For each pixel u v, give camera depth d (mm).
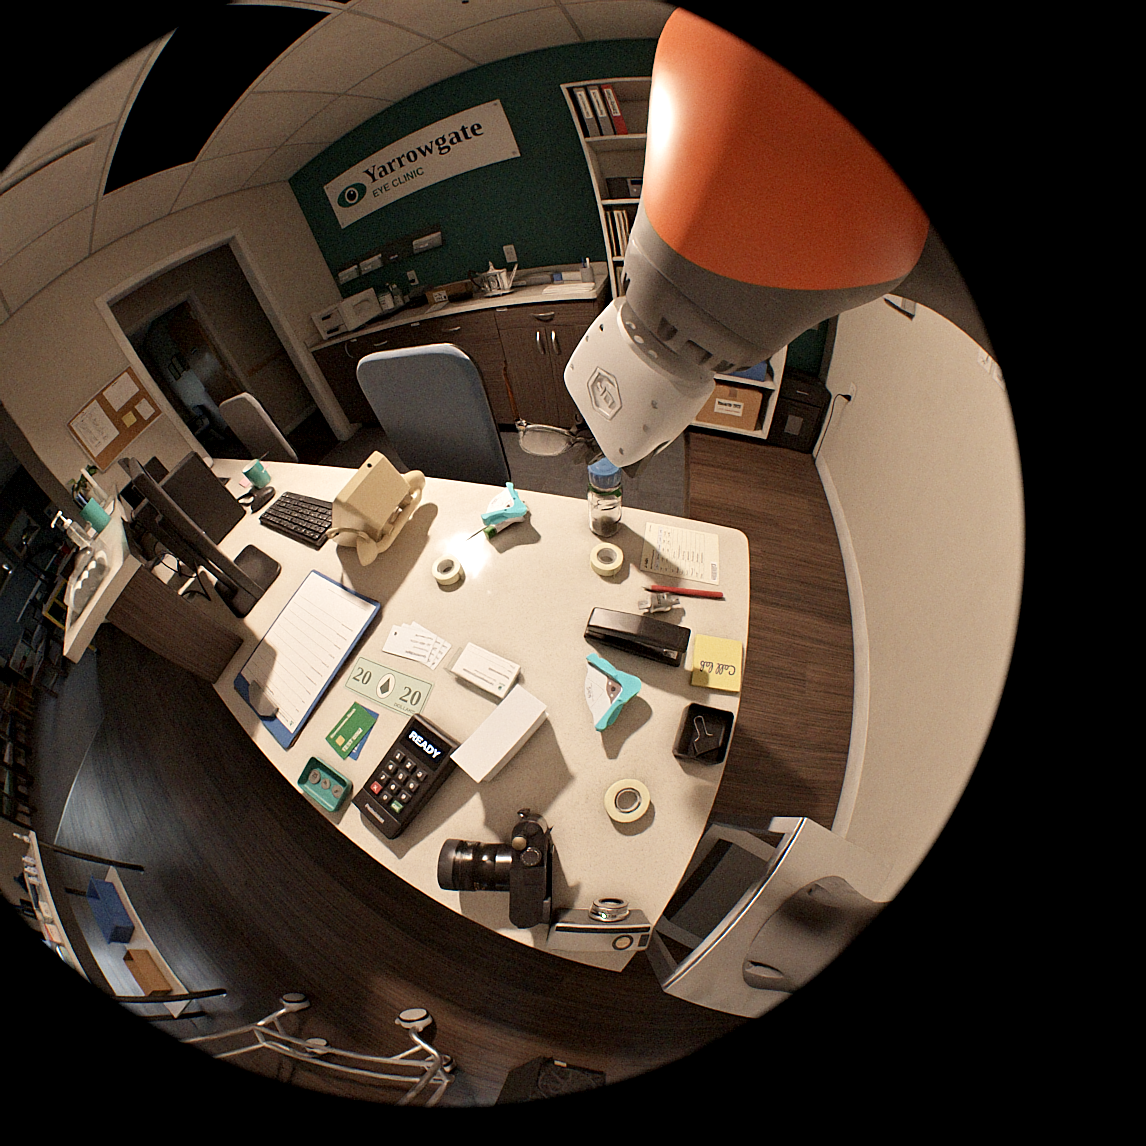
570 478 1720
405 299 2205
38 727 1708
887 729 276
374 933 577
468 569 605
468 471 973
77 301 793
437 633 537
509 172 1165
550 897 196
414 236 1750
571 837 280
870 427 616
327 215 1769
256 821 945
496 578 573
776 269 55
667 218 77
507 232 1507
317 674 534
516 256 1620
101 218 515
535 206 1297
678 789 271
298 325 2190
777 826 246
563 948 148
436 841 319
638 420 194
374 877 744
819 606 800
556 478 1754
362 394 2509
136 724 1439
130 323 1779
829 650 684
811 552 941
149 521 765
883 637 455
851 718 482
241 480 1268
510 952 467
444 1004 323
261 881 740
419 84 702
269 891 707
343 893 705
